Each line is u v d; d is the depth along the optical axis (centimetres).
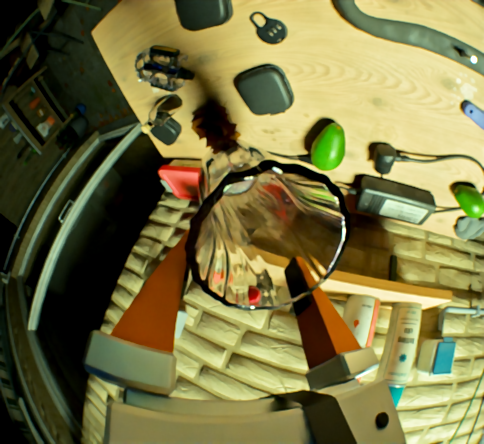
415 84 14.7
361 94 20.3
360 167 32.1
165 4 12.5
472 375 15.5
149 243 55.0
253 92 23.3
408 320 23.4
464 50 5.8
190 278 46.9
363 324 25.3
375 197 31.3
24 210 123.7
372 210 34.7
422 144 21.6
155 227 57.9
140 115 36.3
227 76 24.4
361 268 40.1
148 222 59.5
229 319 40.1
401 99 17.8
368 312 26.0
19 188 110.5
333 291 31.9
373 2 8.1
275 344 35.5
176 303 5.5
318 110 25.6
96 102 131.5
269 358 34.0
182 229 55.3
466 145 16.2
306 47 17.2
